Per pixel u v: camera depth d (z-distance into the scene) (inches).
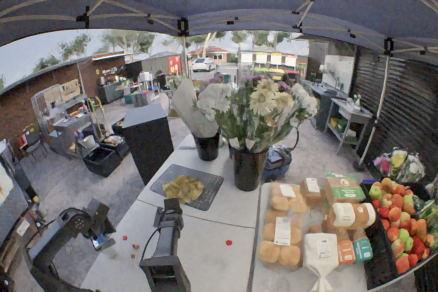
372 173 72.04
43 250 5.36
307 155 96.62
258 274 20.06
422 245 7.23
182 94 36.29
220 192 36.72
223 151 51.63
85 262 33.55
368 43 47.19
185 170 43.42
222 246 25.04
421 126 33.67
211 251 24.14
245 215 30.98
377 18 31.47
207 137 41.62
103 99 233.46
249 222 29.46
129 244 23.39
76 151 85.45
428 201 14.10
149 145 58.67
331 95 108.32
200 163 46.34
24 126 86.77
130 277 17.62
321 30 53.55
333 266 15.15
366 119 77.47
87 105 199.35
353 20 42.26
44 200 51.48
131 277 17.67
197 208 32.48
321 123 123.95
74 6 15.11
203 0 50.39
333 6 38.59
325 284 13.13
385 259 11.70
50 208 48.71
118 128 100.10
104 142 94.50
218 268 21.31
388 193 21.65
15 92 60.69
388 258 11.08
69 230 9.25
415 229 11.30
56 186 64.25
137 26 40.24
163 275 10.44
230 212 31.76
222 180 40.06
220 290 17.84
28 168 72.69
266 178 73.56
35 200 46.47
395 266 8.70
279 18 56.43
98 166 73.69
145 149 58.50
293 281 18.01
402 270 6.91
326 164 87.54
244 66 246.87
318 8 43.96
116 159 86.25
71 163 87.28
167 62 264.69
